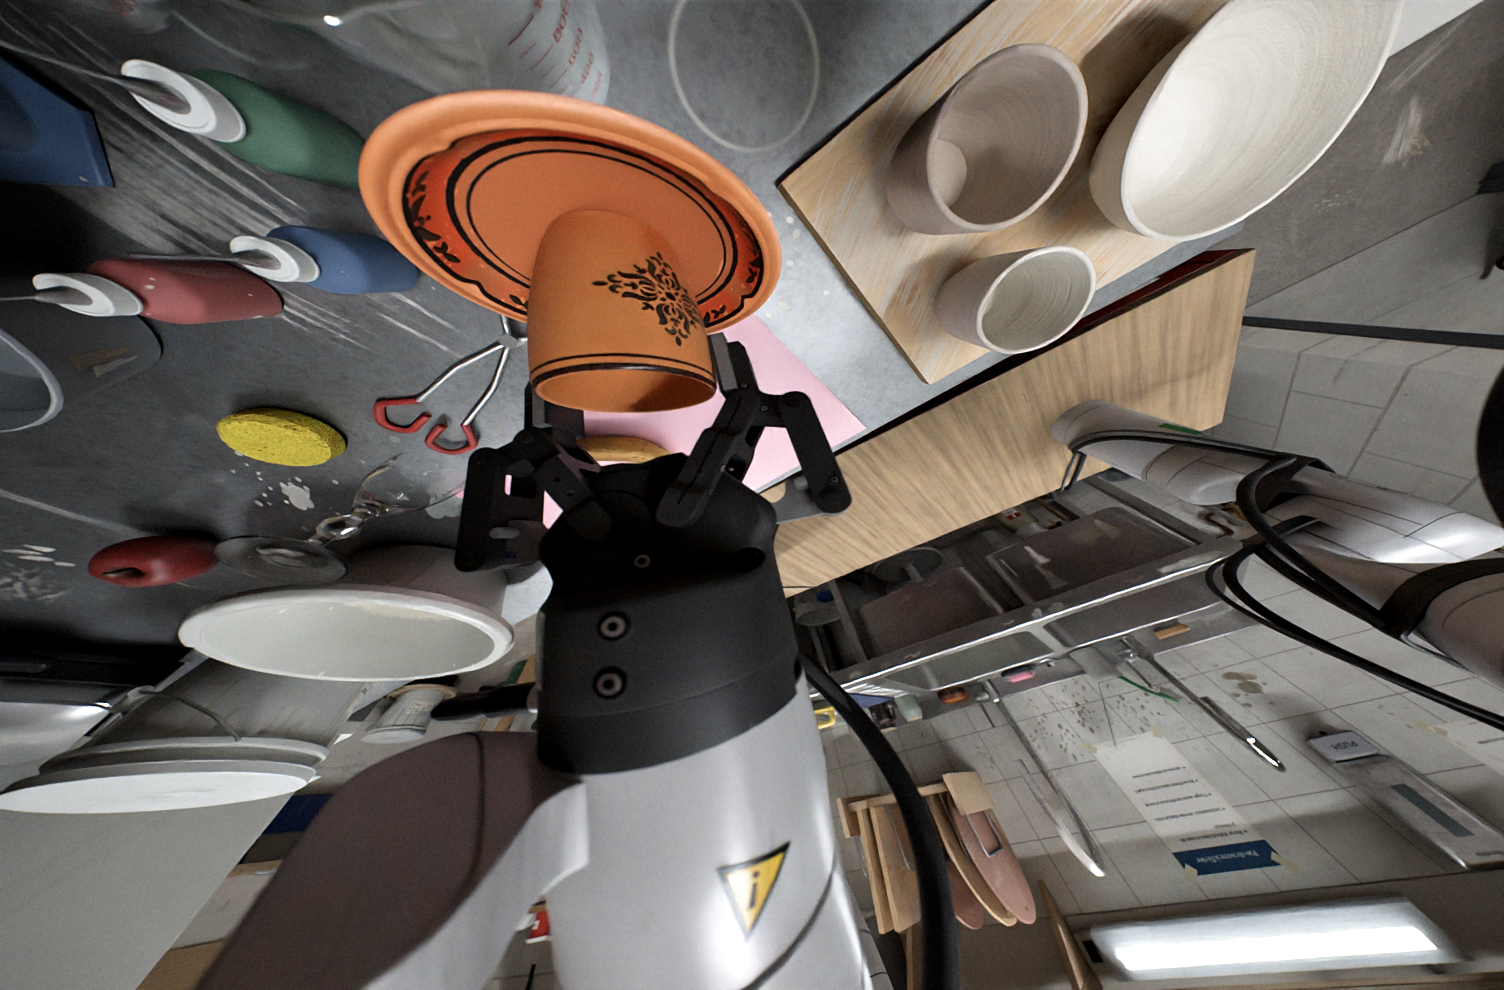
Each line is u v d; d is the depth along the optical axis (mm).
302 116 175
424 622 503
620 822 70
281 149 173
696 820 71
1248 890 815
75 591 416
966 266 293
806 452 119
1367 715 885
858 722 115
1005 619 982
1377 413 992
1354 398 1007
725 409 128
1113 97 232
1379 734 860
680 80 211
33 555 374
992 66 161
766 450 415
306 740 444
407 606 353
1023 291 288
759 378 350
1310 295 1327
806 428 122
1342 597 220
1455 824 708
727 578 96
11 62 173
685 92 215
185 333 261
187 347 267
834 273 297
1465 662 178
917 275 292
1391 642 939
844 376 366
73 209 212
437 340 289
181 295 207
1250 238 1144
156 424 302
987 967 931
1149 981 806
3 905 488
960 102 196
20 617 432
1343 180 1062
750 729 82
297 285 251
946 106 166
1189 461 383
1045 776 1069
